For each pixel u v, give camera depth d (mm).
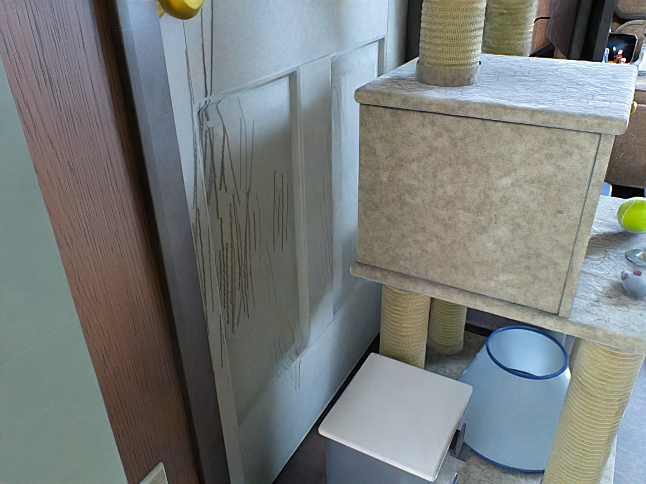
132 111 456
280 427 1063
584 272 884
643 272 881
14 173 231
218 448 704
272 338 959
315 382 1171
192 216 686
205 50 640
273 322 949
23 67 373
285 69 799
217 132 702
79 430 296
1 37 355
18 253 241
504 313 815
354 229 1183
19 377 255
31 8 368
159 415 591
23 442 265
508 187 737
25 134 384
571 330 774
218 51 661
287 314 989
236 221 781
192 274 577
